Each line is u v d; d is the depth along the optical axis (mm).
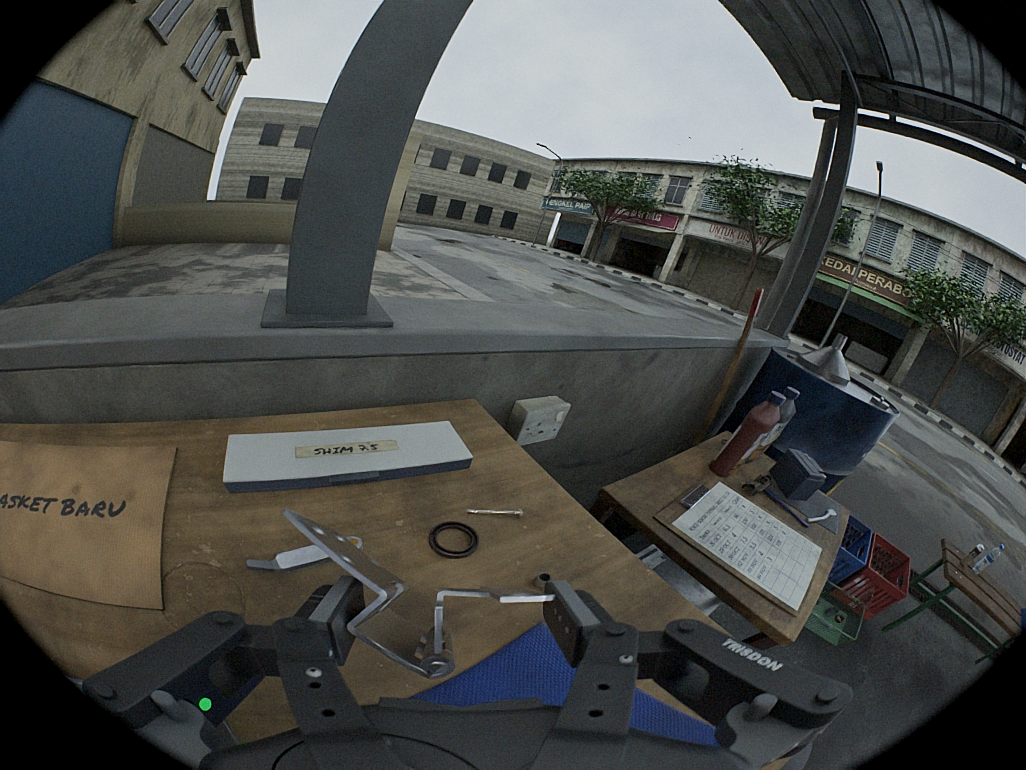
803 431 842
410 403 431
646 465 1120
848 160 926
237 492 199
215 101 4712
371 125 244
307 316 318
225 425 261
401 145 273
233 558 147
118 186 2551
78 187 1491
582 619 73
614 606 191
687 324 884
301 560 163
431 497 266
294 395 335
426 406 397
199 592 109
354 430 295
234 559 146
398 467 268
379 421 346
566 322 560
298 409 346
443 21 189
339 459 255
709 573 371
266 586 139
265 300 352
